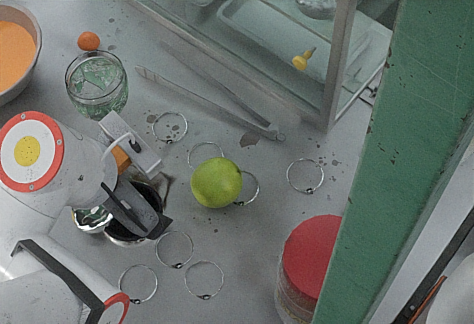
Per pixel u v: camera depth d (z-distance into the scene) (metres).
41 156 0.642
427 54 0.117
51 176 0.636
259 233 0.942
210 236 0.941
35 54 0.989
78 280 0.624
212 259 0.925
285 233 0.941
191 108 1.037
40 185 0.637
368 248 0.193
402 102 0.133
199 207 0.961
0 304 0.529
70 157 0.654
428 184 0.147
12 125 0.656
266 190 0.972
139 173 0.987
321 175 0.982
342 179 0.978
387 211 0.169
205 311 0.892
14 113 1.039
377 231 0.181
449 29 0.109
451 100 0.122
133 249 0.933
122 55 1.086
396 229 0.173
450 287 0.595
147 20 1.119
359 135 1.011
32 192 0.644
